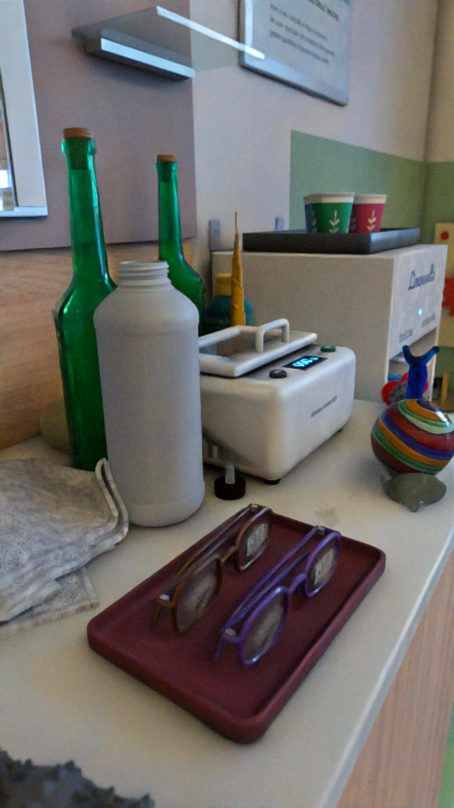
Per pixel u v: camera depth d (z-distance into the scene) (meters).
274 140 1.071
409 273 0.831
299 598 0.384
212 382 0.547
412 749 0.561
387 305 0.784
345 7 1.199
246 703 0.302
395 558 0.433
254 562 0.425
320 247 0.835
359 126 1.404
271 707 0.286
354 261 0.792
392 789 0.494
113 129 0.697
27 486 0.488
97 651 0.338
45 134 0.616
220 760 0.275
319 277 0.828
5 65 0.550
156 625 0.361
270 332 0.686
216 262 0.920
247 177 1.013
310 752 0.278
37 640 0.356
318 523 0.484
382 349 0.806
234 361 0.553
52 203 0.639
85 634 0.360
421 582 0.405
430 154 1.917
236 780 0.265
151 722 0.297
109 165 0.701
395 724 0.451
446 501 0.517
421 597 0.390
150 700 0.310
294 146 1.139
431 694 0.618
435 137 1.894
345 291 0.812
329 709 0.302
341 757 0.276
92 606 0.384
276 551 0.438
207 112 0.886
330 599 0.383
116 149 0.707
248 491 0.542
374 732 0.384
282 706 0.297
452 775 1.193
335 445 0.646
